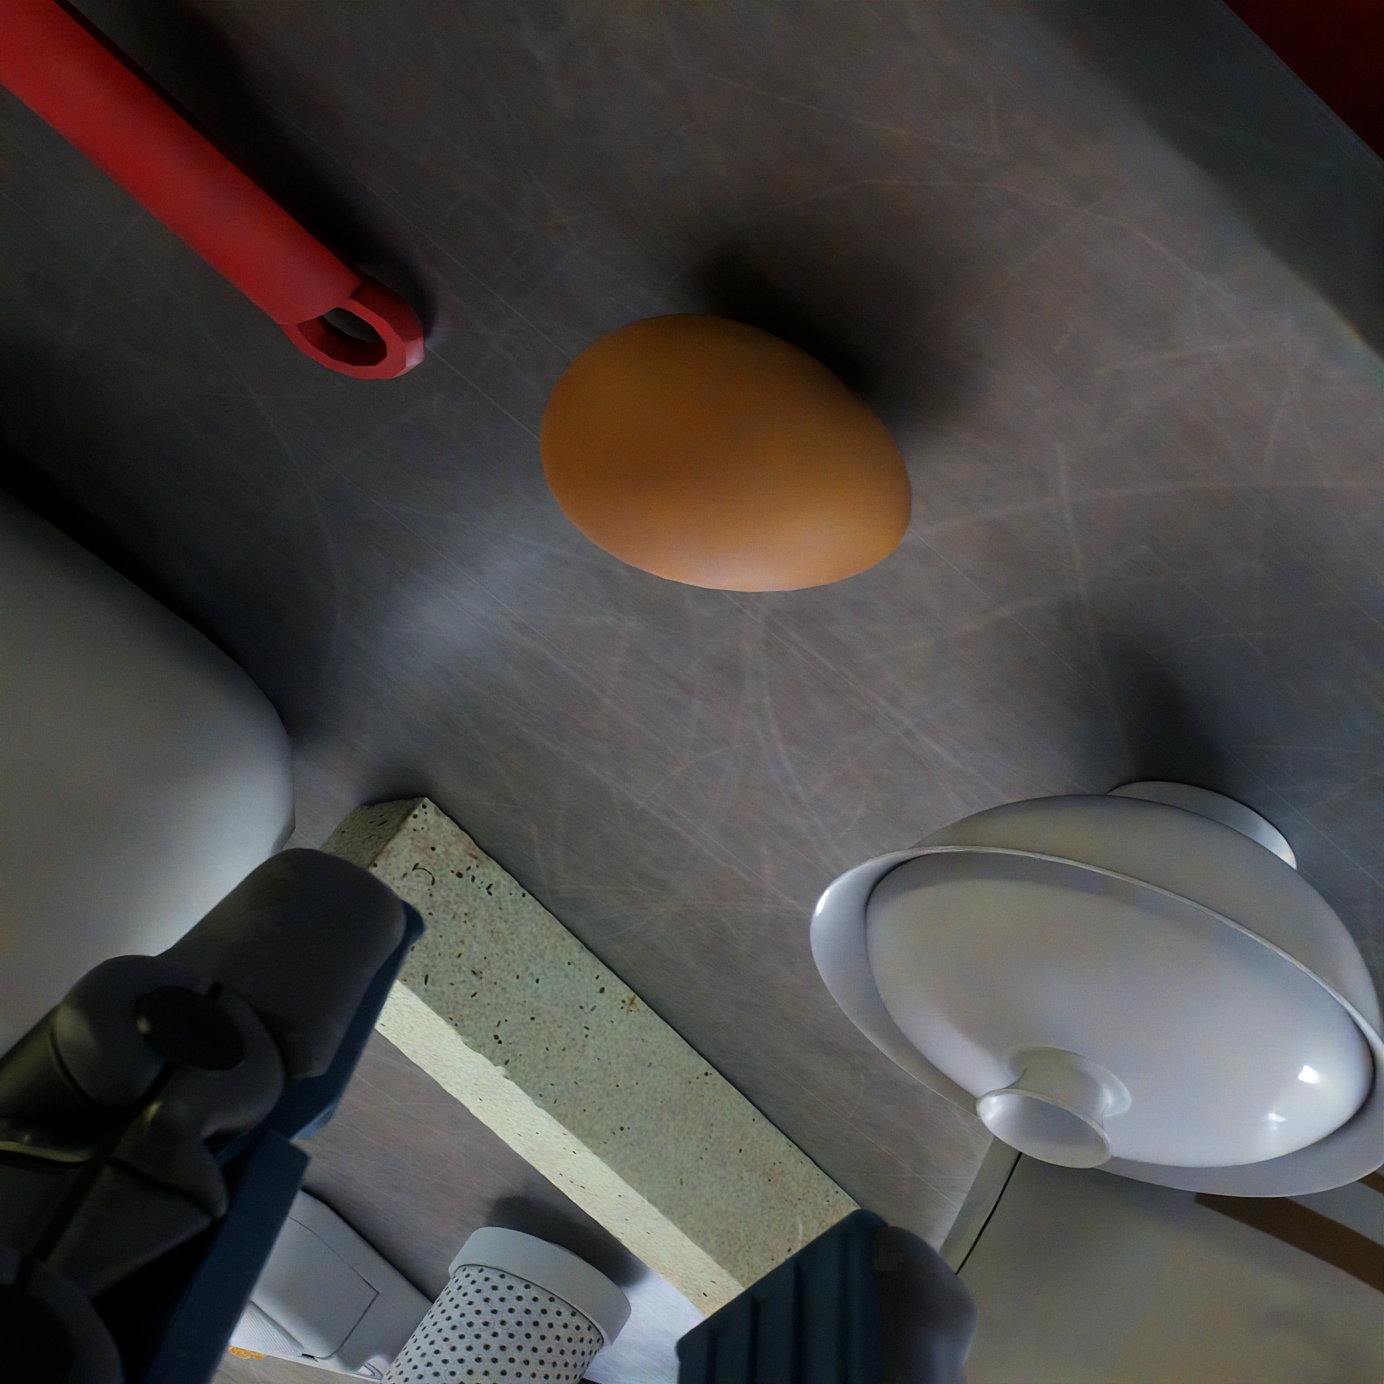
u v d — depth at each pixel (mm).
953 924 369
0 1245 124
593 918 535
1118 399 335
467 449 414
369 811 536
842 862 468
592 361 338
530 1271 692
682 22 316
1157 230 308
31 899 444
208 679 488
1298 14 951
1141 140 302
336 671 498
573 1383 694
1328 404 318
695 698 445
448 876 524
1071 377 335
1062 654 385
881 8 299
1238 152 310
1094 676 386
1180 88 308
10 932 439
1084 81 299
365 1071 675
